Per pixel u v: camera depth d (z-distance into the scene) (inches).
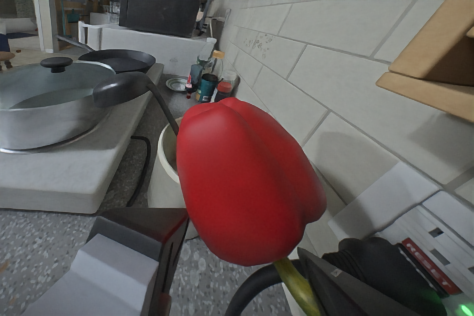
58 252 6.23
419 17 4.46
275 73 10.37
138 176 9.48
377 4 5.55
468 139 3.31
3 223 6.78
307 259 2.43
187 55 26.34
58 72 9.02
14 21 128.71
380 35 5.24
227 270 6.43
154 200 7.27
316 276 2.17
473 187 3.14
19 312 4.96
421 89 2.49
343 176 5.31
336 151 5.69
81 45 19.97
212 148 2.81
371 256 3.49
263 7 14.37
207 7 59.47
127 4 24.07
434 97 2.35
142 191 8.73
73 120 8.11
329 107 6.32
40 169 7.09
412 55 2.67
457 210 3.14
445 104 2.24
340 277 2.04
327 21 7.38
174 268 2.27
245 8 19.31
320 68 7.14
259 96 11.48
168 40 25.28
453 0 2.39
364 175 4.79
